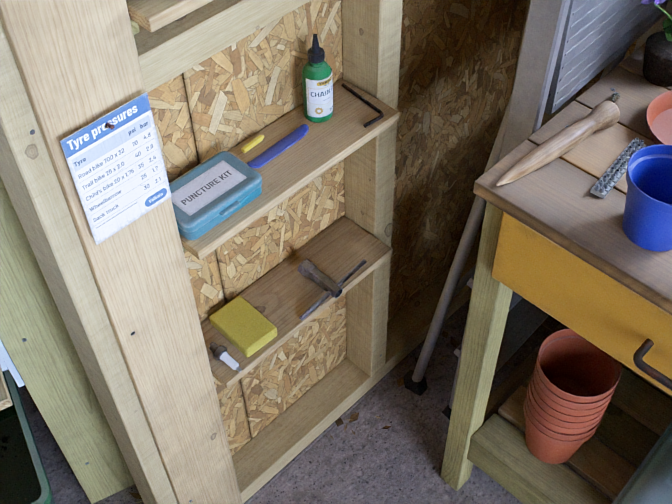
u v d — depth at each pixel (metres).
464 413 1.458
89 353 1.089
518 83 1.070
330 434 1.758
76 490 1.682
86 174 0.856
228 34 0.935
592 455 1.476
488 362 1.337
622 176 1.040
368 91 1.240
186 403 1.268
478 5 1.450
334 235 1.457
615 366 1.319
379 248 1.435
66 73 0.787
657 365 1.006
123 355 1.097
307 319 1.342
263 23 0.967
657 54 1.123
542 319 1.652
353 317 1.696
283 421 1.726
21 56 0.742
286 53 1.144
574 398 1.271
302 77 1.150
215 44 0.929
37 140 0.819
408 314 1.904
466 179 1.799
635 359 0.974
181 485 1.397
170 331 1.137
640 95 1.147
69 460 1.523
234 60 1.076
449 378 1.844
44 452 1.739
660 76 1.144
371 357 1.741
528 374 1.632
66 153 0.823
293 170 1.131
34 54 0.750
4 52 0.740
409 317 1.898
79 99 0.815
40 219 0.878
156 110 1.021
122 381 1.138
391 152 1.345
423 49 1.395
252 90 1.133
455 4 1.393
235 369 1.270
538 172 1.048
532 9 0.987
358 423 1.774
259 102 1.157
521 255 1.079
